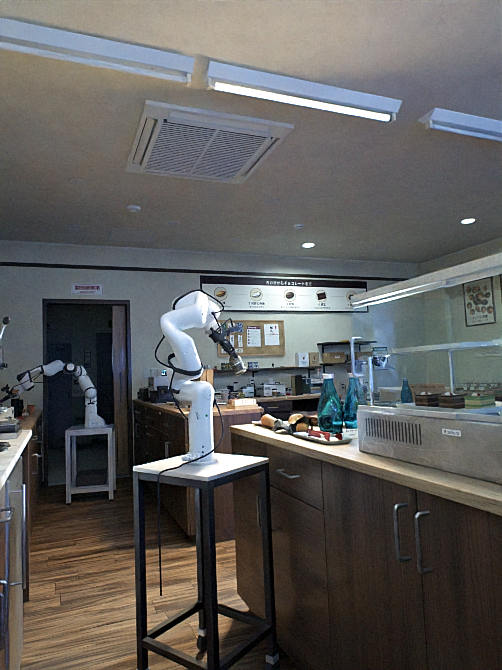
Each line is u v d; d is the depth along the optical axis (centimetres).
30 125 294.1
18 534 184.5
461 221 527.2
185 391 184.3
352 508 139.3
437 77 261.9
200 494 204.5
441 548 106.6
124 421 573.9
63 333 874.5
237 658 162.5
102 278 565.2
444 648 106.0
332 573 150.1
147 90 263.0
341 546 145.0
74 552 319.9
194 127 296.3
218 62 241.8
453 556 103.3
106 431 452.3
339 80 261.0
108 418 897.6
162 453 400.2
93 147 325.4
